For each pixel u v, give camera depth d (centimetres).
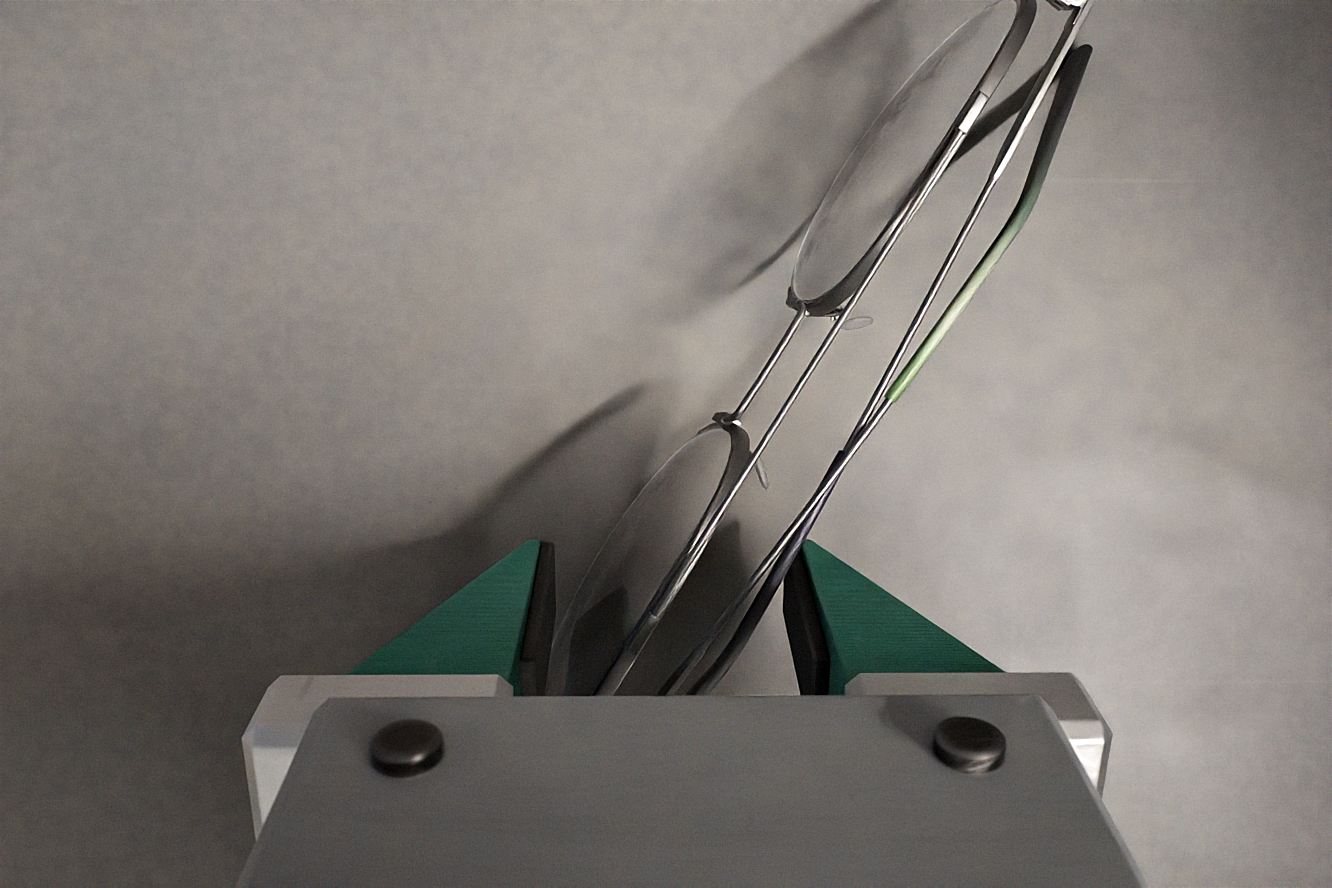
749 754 10.2
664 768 10.0
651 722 10.6
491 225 18.8
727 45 18.9
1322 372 19.3
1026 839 9.2
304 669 18.8
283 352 18.7
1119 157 19.2
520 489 18.9
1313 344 19.3
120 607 18.6
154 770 18.7
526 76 18.8
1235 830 19.4
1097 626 19.2
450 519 18.8
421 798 9.6
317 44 18.7
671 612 19.0
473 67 18.8
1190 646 19.3
